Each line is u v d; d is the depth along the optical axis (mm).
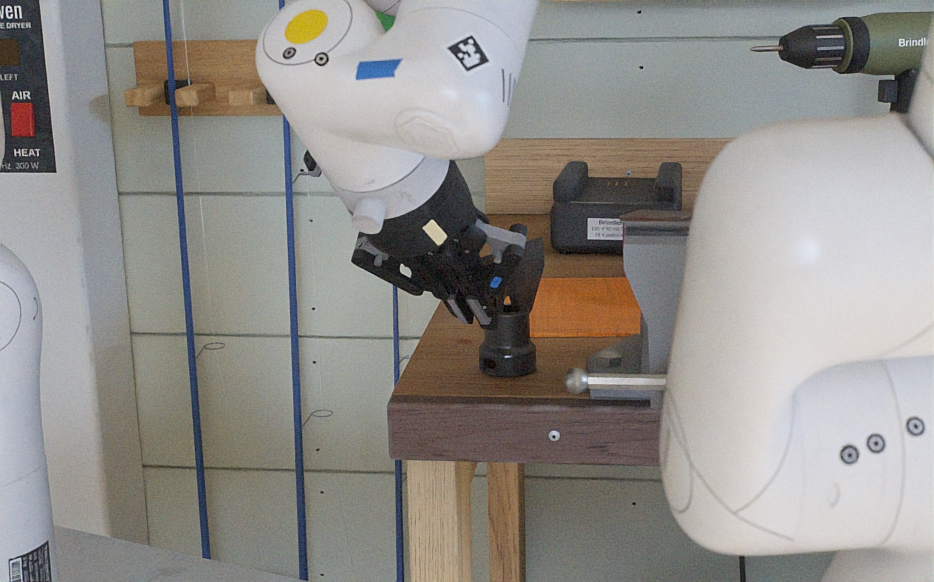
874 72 1286
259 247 1632
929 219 462
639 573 1685
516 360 977
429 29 689
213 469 1717
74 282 1530
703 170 1524
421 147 705
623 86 1532
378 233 825
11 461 825
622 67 1526
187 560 1056
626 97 1534
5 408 815
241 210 1622
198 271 1649
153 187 1628
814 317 466
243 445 1702
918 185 465
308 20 728
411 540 1013
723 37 1512
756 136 487
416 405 932
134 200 1635
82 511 1604
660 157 1525
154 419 1707
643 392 922
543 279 1248
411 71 679
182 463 1719
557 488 1668
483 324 964
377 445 1681
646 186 1427
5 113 1487
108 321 1600
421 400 936
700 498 539
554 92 1542
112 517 1618
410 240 826
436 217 819
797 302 464
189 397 1694
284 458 1700
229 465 1712
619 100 1536
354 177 776
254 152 1602
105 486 1598
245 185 1613
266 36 734
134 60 1590
